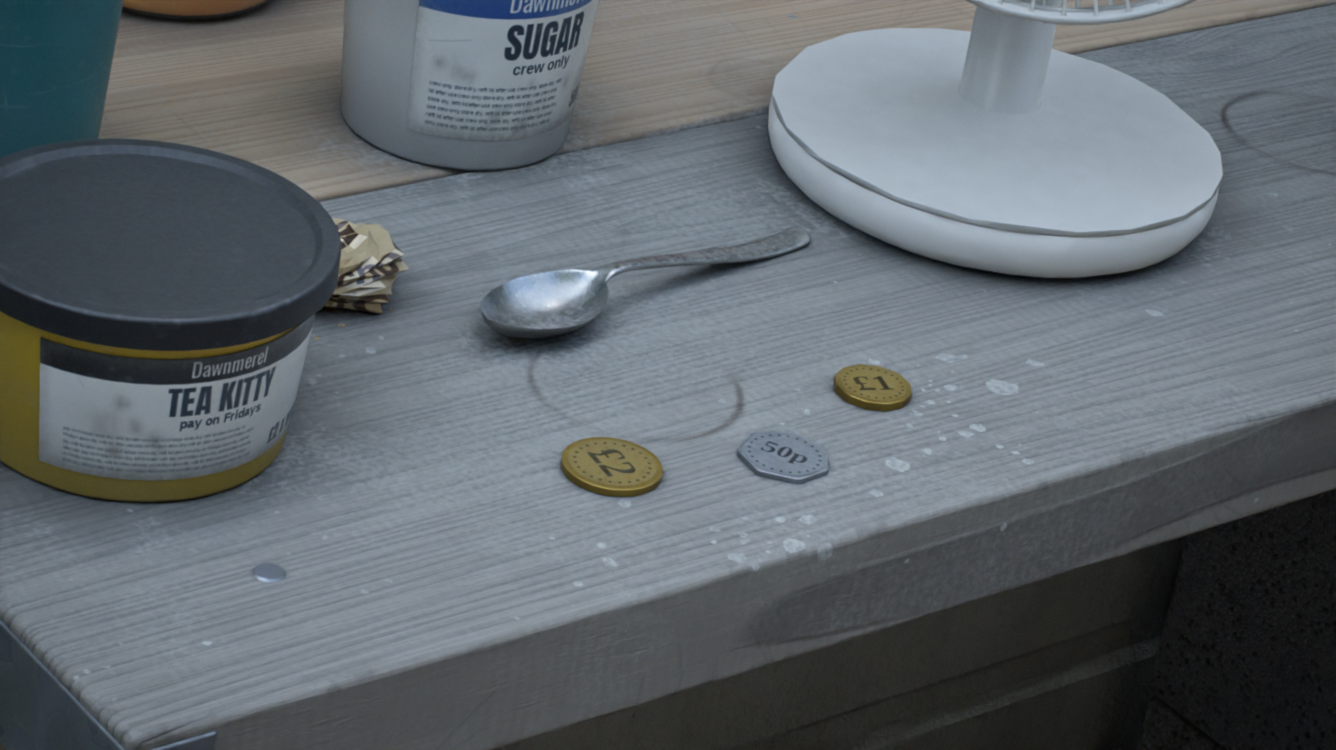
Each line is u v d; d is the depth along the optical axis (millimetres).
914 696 1918
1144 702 2045
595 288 1111
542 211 1171
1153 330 1162
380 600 963
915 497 1050
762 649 1025
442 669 949
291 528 986
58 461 979
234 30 1255
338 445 1027
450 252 1137
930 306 1154
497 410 1057
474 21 1157
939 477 1061
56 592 943
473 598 970
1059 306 1167
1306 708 1893
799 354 1113
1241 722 1933
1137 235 1177
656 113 1247
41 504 978
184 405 970
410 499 1008
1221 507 1132
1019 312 1159
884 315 1144
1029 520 1074
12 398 977
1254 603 1909
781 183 1214
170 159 1033
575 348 1096
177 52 1234
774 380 1097
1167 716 1979
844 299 1149
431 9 1157
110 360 958
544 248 1149
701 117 1250
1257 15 1407
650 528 1014
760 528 1022
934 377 1114
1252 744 1929
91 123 1112
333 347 1075
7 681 938
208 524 982
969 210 1168
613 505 1021
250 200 1018
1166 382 1133
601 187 1192
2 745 1009
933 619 1892
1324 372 1155
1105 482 1088
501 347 1090
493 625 960
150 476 980
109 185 1014
